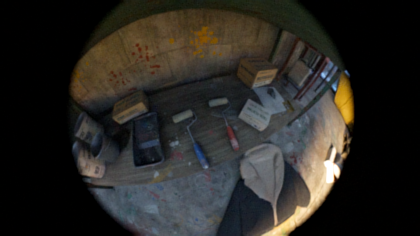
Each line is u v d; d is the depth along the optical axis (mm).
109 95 418
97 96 352
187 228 278
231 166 543
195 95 566
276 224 228
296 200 303
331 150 436
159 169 328
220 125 461
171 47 420
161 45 384
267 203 350
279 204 325
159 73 520
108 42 196
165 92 579
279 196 362
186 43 435
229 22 388
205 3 148
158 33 322
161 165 339
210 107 519
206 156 376
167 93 574
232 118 484
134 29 238
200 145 403
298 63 559
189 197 420
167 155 368
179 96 560
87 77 217
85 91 253
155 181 295
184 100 542
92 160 187
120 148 349
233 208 359
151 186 428
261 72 502
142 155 350
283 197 350
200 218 335
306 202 250
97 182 183
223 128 452
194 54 513
